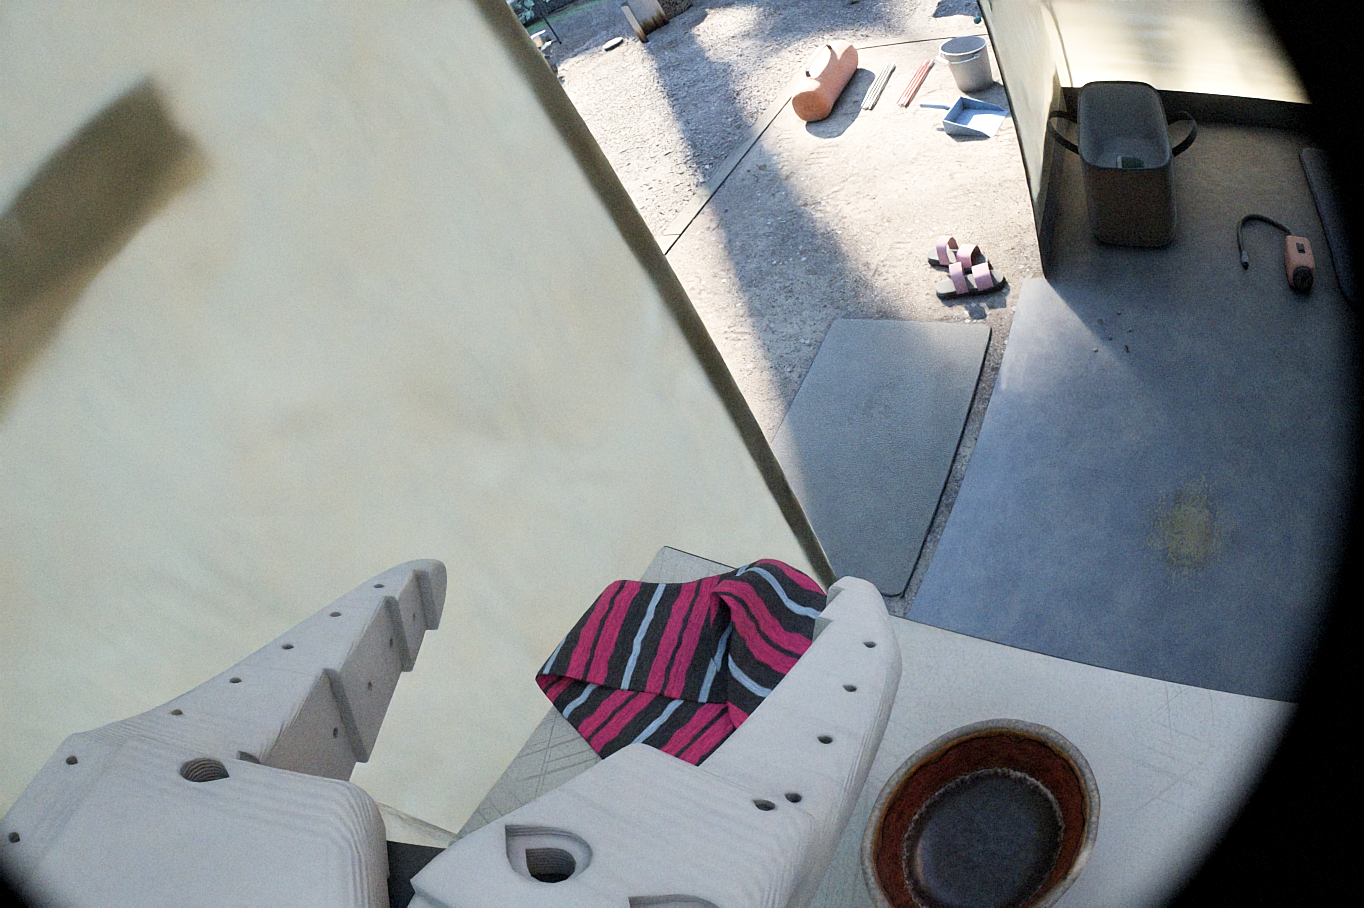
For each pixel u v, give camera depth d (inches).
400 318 14.15
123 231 10.10
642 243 18.85
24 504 9.00
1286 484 29.72
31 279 8.83
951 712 8.99
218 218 11.25
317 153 12.36
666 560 14.38
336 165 12.69
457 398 15.32
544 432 17.06
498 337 15.88
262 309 12.16
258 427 12.53
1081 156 51.43
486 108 15.03
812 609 11.67
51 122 8.72
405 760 15.32
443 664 15.89
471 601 16.28
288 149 11.92
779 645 11.38
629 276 18.65
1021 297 57.44
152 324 10.72
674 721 11.44
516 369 16.31
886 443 55.48
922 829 7.48
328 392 13.40
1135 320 47.69
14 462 8.81
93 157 9.47
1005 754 7.16
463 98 14.59
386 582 3.93
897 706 9.59
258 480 12.62
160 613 11.13
